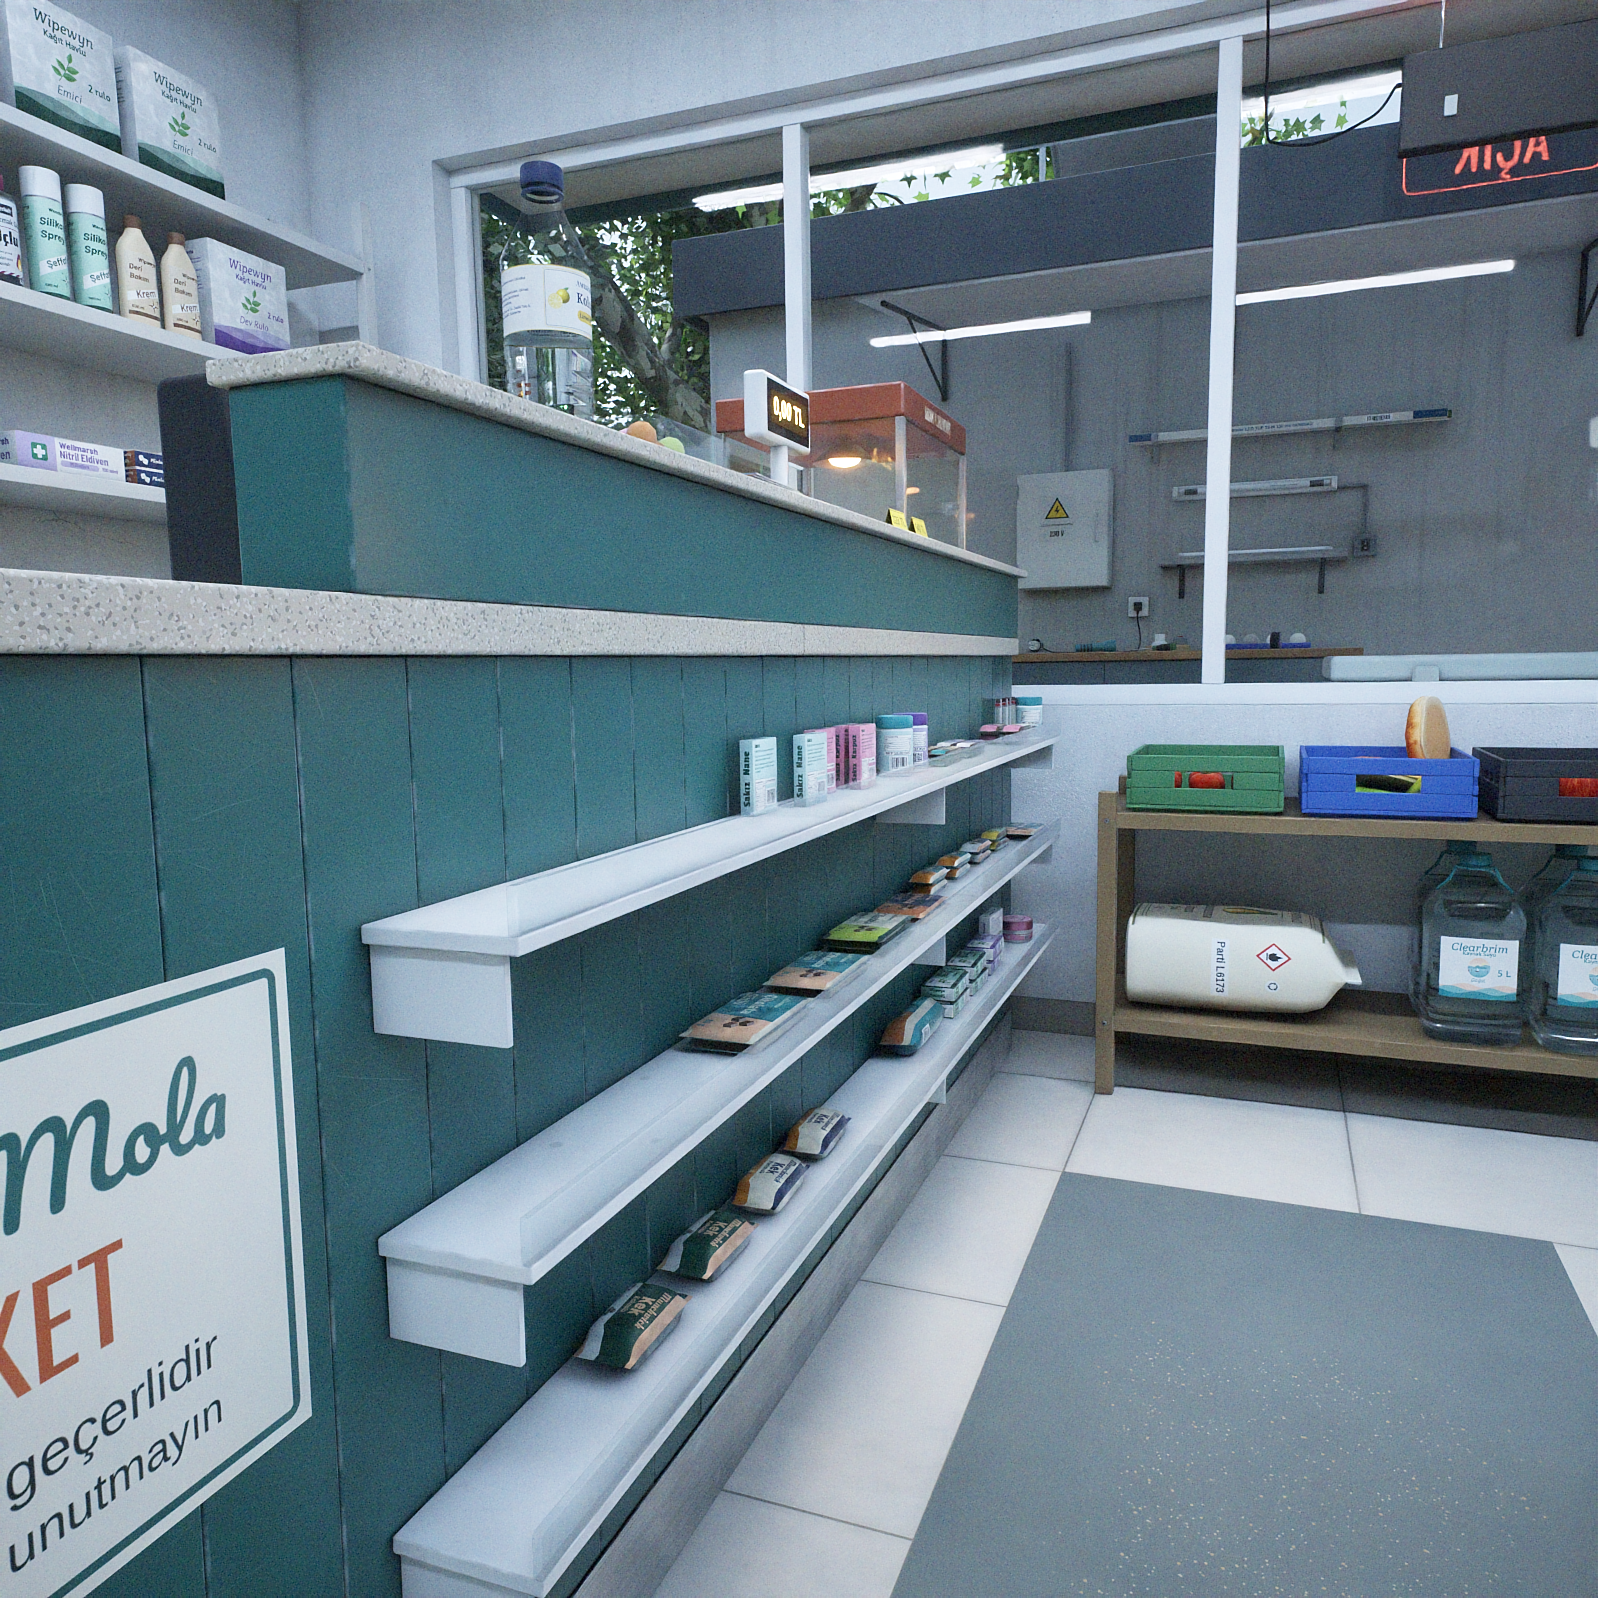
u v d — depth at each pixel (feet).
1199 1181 6.462
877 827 5.581
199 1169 2.063
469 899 2.652
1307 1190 6.342
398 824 2.509
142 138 7.991
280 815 2.211
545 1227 2.510
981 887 6.176
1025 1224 5.996
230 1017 2.114
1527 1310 5.168
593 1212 2.575
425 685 2.577
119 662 1.898
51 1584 1.840
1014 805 8.963
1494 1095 7.671
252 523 2.390
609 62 9.487
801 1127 4.443
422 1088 2.605
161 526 9.327
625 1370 3.126
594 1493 2.669
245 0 9.979
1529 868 7.788
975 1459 4.243
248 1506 2.194
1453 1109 7.443
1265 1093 7.745
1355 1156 6.763
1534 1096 7.648
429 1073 2.627
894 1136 4.646
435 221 10.234
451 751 2.664
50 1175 1.813
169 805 1.990
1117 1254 5.673
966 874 6.557
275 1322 2.233
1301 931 7.453
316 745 2.289
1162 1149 6.885
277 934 2.212
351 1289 2.421
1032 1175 6.561
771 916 4.412
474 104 9.962
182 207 8.405
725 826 3.777
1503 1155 6.760
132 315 7.974
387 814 2.477
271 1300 2.222
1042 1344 4.941
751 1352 4.600
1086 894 8.841
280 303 9.101
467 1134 2.757
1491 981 6.938
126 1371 1.945
